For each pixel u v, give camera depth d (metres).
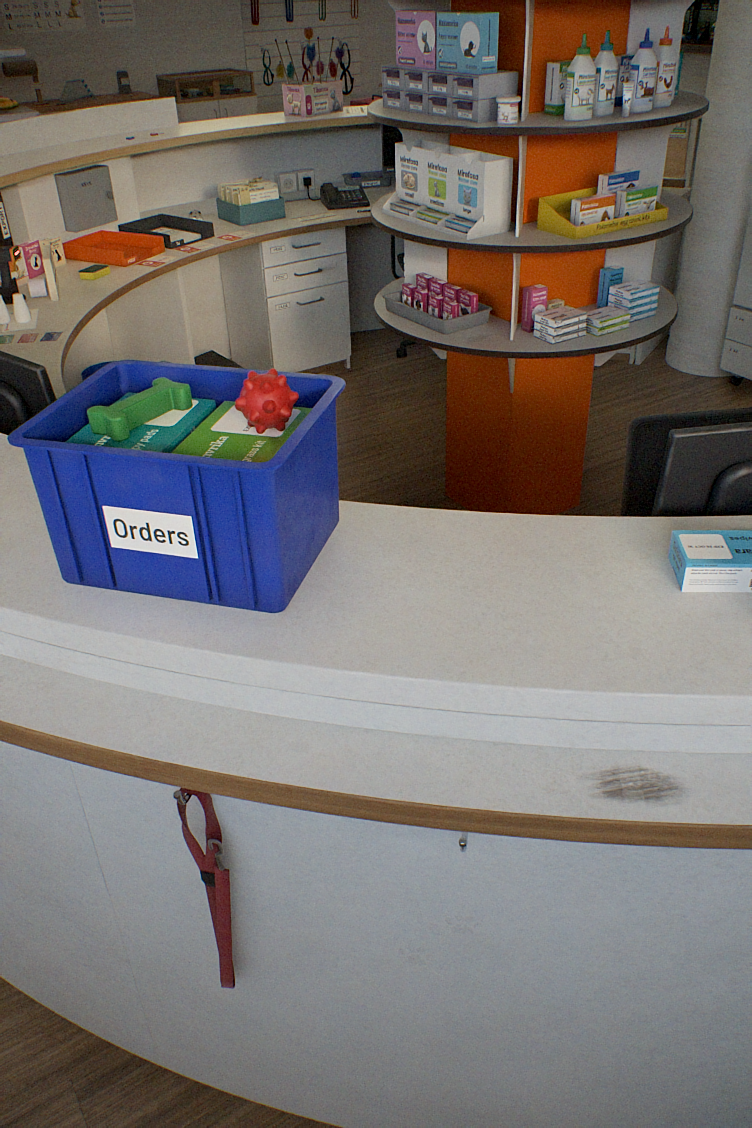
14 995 1.865
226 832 1.183
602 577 1.109
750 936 1.137
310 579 1.126
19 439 1.020
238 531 1.010
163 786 1.172
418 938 1.207
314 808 0.956
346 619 1.055
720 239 4.112
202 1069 1.577
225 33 7.755
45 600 1.107
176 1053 1.581
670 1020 1.242
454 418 3.322
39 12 6.966
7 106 5.372
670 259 4.583
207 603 1.086
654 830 0.896
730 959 1.163
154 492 1.006
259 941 1.300
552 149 2.640
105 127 4.212
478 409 3.179
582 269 2.914
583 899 1.117
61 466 1.028
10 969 1.731
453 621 1.045
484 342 2.739
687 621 1.031
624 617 1.041
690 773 0.945
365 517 1.247
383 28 8.475
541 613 1.052
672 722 0.949
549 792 0.930
